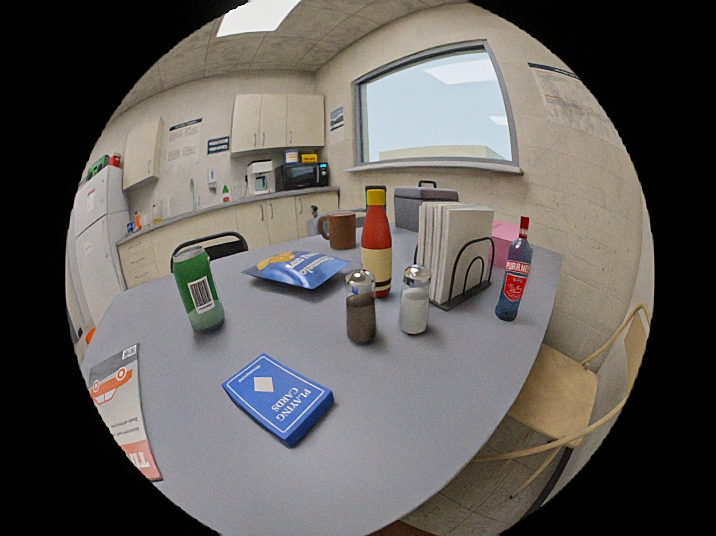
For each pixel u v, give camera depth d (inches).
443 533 7.70
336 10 22.02
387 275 13.78
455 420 5.79
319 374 8.38
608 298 18.10
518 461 16.44
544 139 22.93
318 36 40.19
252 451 4.58
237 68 49.03
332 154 83.87
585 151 15.14
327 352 9.67
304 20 26.13
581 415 8.07
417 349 9.61
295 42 41.87
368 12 24.07
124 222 42.45
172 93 35.36
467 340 9.78
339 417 6.41
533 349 8.10
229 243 32.43
